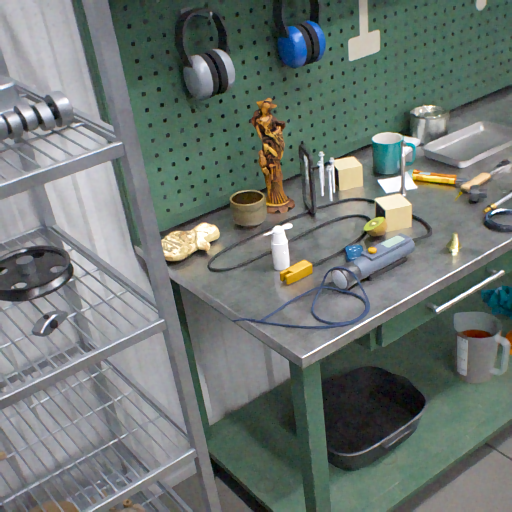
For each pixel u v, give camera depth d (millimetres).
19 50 1467
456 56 2176
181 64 1640
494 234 1675
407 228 1735
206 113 1735
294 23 1776
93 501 1741
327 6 1877
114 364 1700
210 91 1604
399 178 1952
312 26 1749
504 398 2219
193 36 1628
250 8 1685
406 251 1599
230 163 1841
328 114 1969
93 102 1604
